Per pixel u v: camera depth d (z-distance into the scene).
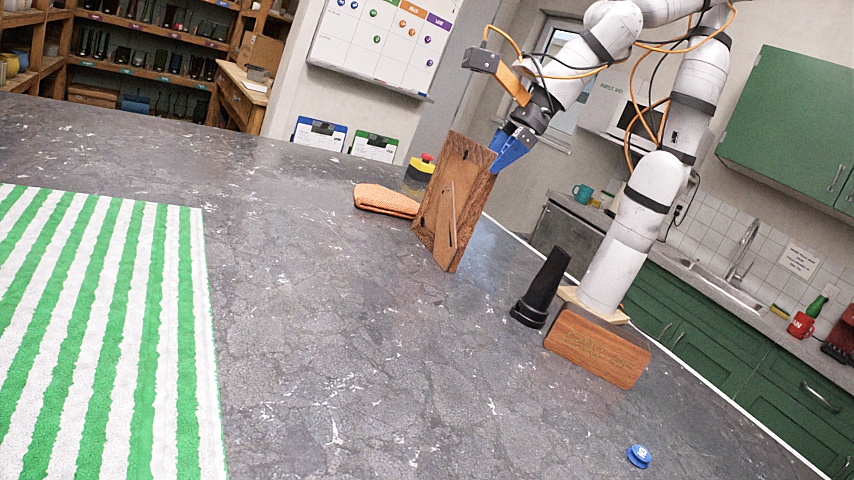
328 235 0.676
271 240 0.585
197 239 0.499
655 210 0.696
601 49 0.579
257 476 0.259
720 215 1.971
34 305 0.287
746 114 1.643
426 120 3.289
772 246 1.753
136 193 0.544
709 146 2.003
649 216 0.705
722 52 0.619
